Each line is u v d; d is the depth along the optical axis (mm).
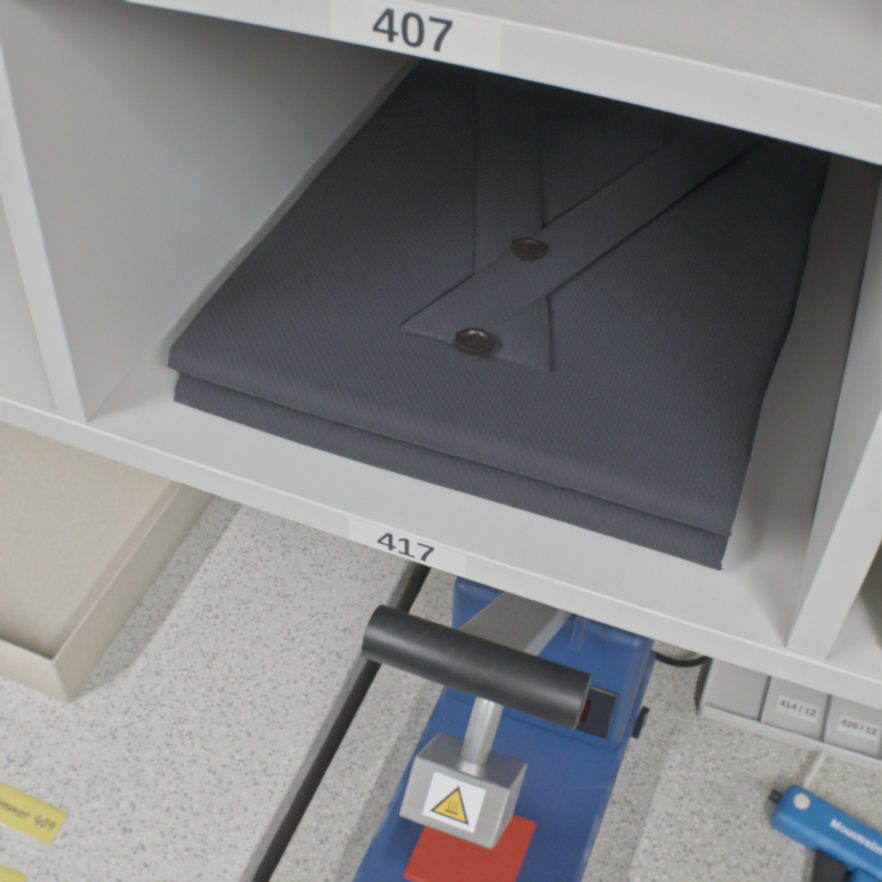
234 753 915
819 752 925
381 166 585
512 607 663
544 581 448
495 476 463
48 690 934
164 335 538
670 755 926
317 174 637
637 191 568
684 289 521
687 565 452
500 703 558
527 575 449
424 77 654
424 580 1160
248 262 527
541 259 526
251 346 485
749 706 955
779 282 530
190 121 505
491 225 545
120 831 862
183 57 484
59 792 882
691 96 295
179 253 531
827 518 411
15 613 996
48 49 397
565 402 466
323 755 981
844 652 425
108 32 428
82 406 490
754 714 950
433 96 638
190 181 521
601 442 451
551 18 303
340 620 1010
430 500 472
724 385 478
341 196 565
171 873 840
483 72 651
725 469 445
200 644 987
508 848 770
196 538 1069
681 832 878
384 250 533
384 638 567
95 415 500
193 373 483
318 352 482
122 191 471
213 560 1052
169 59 474
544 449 448
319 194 566
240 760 911
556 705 546
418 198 564
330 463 484
